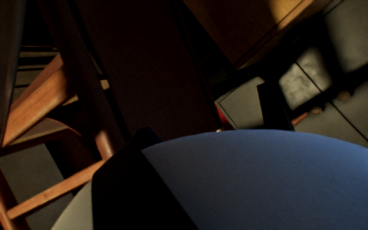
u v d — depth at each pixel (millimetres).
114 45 492
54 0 408
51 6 406
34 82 563
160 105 552
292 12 668
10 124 577
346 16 793
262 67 988
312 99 914
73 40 414
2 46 114
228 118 1156
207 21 823
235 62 806
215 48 1495
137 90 502
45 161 1838
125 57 503
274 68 961
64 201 1801
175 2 728
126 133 581
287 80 946
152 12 624
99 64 449
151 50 580
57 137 852
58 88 463
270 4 693
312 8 704
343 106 865
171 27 682
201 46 1451
